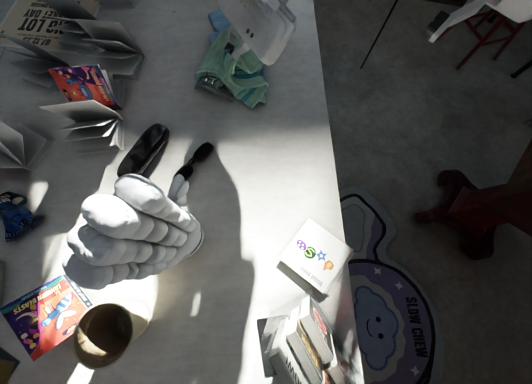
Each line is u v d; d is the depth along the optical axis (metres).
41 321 0.369
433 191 1.382
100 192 0.489
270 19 0.398
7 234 0.454
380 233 1.308
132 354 0.399
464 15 0.199
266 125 0.523
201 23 0.621
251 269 0.434
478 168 1.415
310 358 0.285
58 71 0.474
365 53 1.702
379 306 1.200
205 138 0.518
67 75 0.481
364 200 1.367
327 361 0.308
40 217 0.467
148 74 0.577
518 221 0.816
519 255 1.262
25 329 0.355
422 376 1.107
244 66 0.497
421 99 1.571
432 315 1.181
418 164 1.435
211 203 0.474
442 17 0.203
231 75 0.509
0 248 0.461
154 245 0.281
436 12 1.796
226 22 0.597
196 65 0.580
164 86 0.564
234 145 0.511
